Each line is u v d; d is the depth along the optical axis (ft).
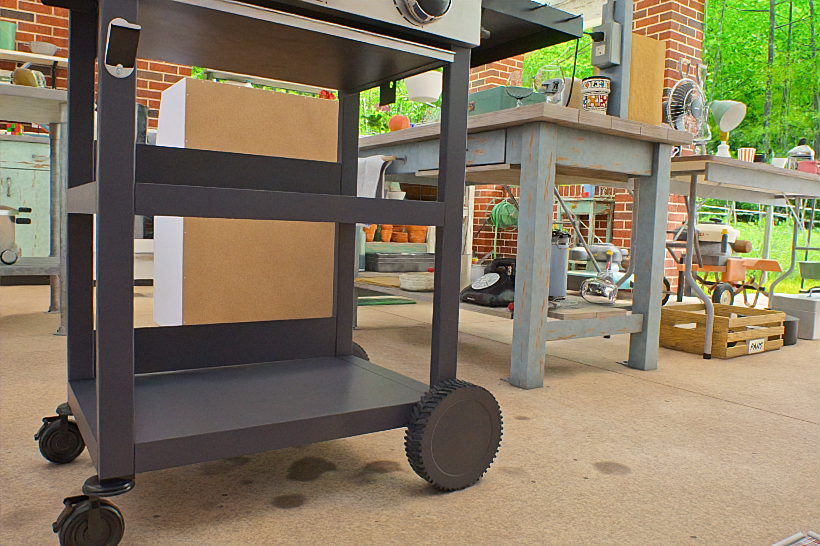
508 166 6.122
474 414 3.573
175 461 2.791
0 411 4.561
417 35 3.322
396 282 8.448
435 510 3.282
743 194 10.782
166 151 3.848
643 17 15.330
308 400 3.468
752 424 4.977
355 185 4.614
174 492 3.359
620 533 3.086
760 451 4.341
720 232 12.324
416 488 3.553
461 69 3.512
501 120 5.912
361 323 9.424
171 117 6.965
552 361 7.185
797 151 9.472
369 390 3.729
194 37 3.154
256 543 2.863
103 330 2.578
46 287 12.328
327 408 3.332
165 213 2.681
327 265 7.639
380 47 3.234
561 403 5.433
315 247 7.526
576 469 3.921
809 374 6.921
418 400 3.555
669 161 6.784
